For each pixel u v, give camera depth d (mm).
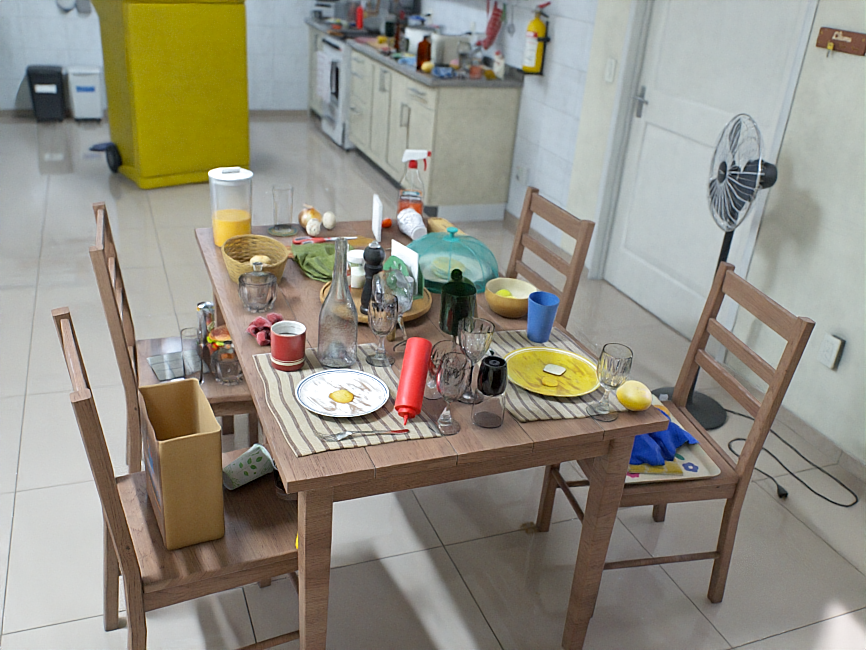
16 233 4491
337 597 2235
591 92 4353
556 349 1997
